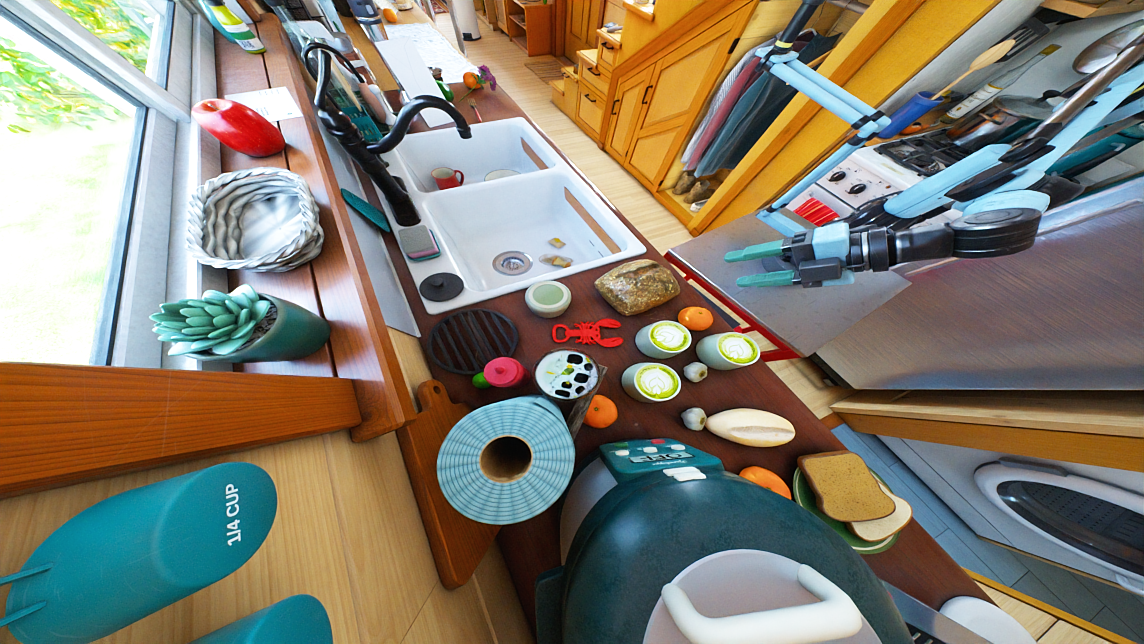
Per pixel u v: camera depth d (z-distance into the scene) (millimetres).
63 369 106
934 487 1182
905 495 1196
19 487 87
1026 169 267
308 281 313
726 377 521
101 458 104
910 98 929
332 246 338
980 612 369
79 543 83
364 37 1245
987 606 374
